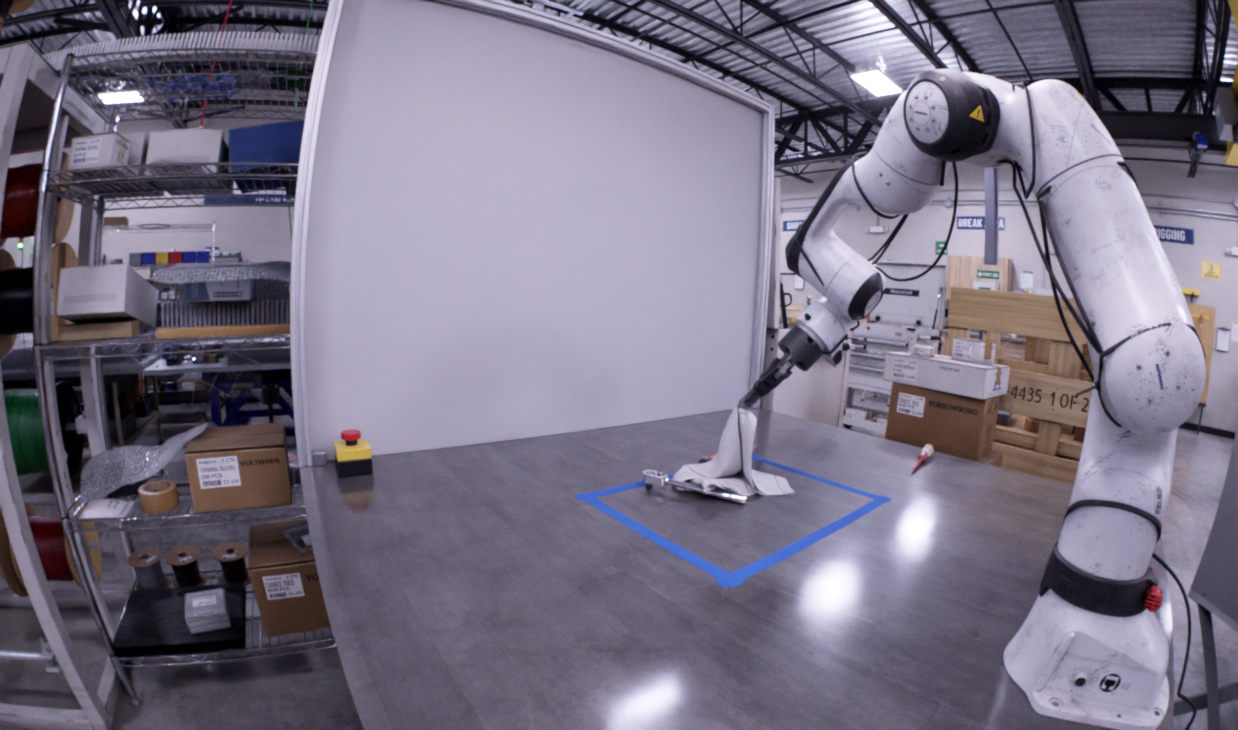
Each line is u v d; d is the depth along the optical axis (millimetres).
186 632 856
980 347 1502
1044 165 357
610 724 371
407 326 1009
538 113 1110
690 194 1437
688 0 4393
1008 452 1659
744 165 1563
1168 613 386
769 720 375
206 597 950
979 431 1434
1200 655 849
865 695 395
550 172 1158
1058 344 1498
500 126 1060
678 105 1362
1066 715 293
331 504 739
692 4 4490
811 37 4806
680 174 1404
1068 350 1465
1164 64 2708
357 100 853
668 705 398
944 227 7635
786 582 619
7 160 402
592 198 1240
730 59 5768
